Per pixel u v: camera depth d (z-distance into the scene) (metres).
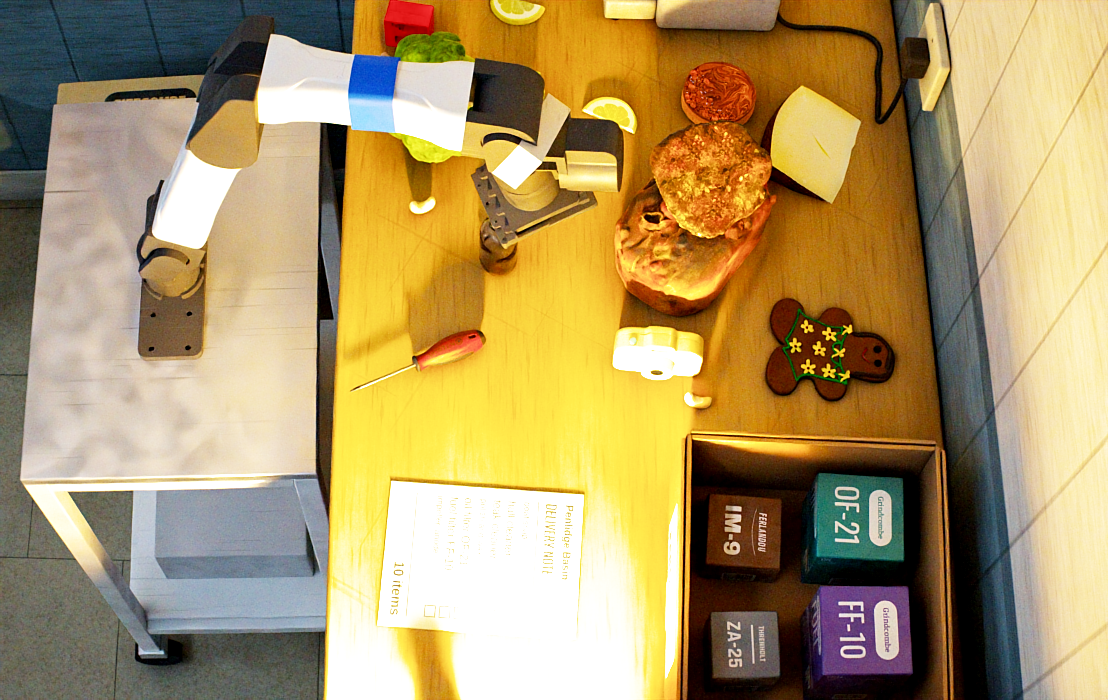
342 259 1.797
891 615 1.551
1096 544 1.289
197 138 1.494
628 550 1.681
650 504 1.701
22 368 2.679
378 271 1.792
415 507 1.687
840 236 1.832
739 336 1.779
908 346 1.782
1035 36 1.439
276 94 1.445
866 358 1.767
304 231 1.890
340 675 1.618
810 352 1.767
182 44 2.416
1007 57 1.523
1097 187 1.292
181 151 1.603
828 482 1.618
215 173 1.590
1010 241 1.523
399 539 1.673
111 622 2.520
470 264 1.799
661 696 1.623
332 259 2.288
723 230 1.692
